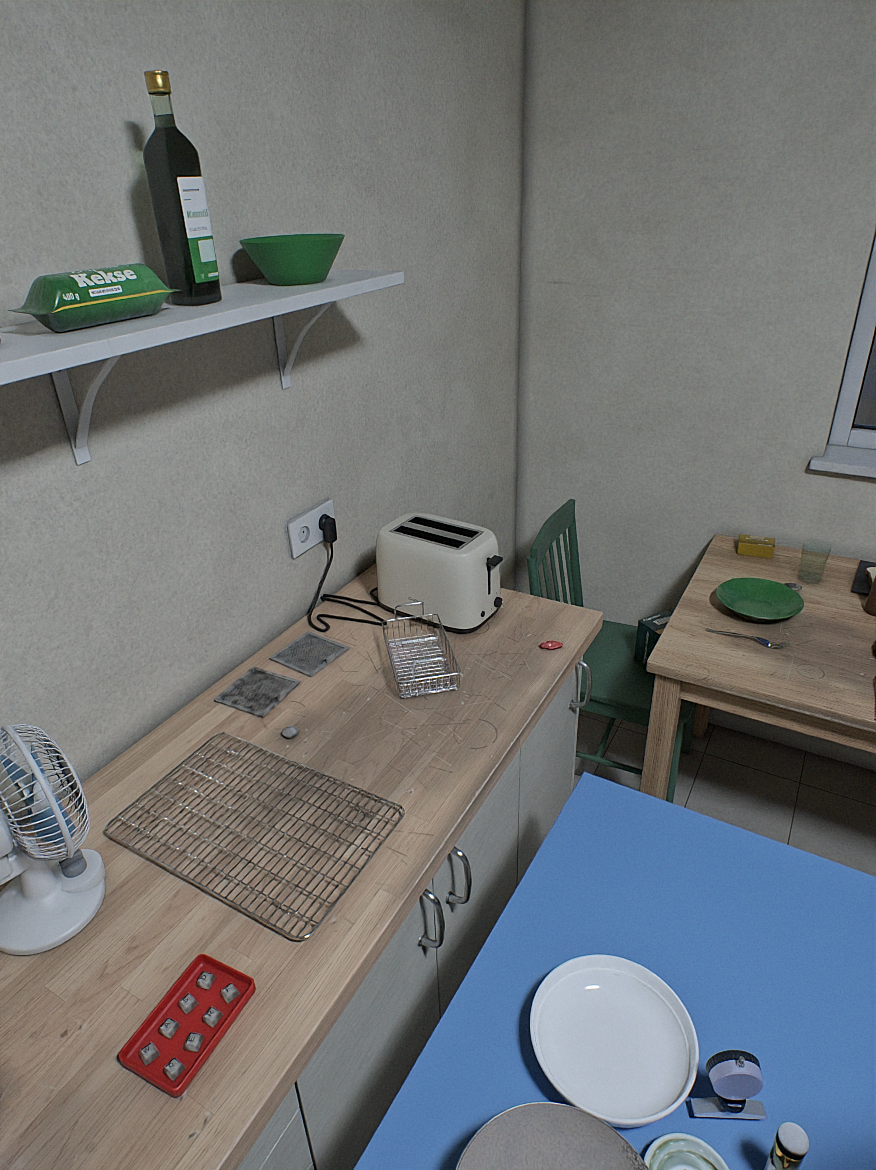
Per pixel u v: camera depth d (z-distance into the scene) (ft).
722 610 6.336
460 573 4.982
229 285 4.218
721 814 7.512
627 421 7.705
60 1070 2.737
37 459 3.486
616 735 8.619
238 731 4.390
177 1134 2.536
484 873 4.684
